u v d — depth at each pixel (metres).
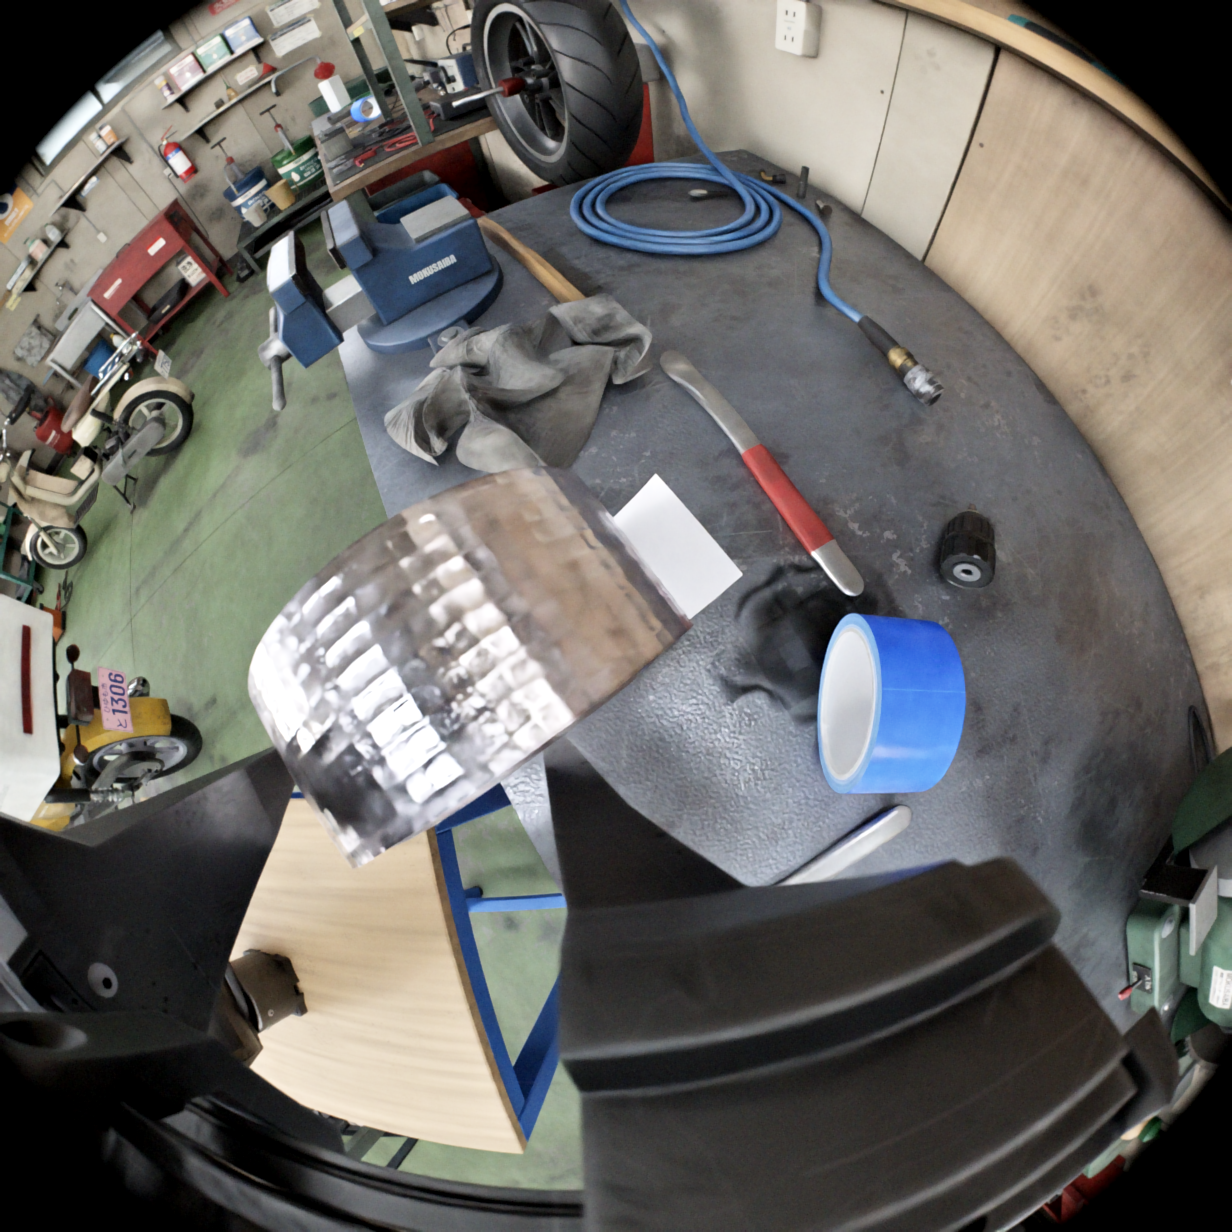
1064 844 0.236
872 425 0.328
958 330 0.347
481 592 0.069
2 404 1.124
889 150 0.284
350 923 0.267
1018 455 0.311
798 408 0.337
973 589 0.292
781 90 0.316
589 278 0.393
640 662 0.076
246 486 1.453
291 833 0.285
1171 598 0.261
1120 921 0.201
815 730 0.284
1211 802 0.141
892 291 0.364
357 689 0.064
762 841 0.272
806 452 0.327
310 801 0.074
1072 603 0.278
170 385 1.310
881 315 0.356
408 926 0.265
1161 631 0.256
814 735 0.284
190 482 1.525
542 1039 0.368
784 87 0.308
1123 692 0.253
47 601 1.611
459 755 0.063
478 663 0.066
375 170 0.577
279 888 0.276
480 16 0.261
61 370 1.311
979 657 0.281
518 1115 0.238
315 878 0.276
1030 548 0.293
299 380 1.555
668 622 0.087
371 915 0.268
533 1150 0.840
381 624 0.065
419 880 0.272
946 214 0.296
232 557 1.384
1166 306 0.129
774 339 0.355
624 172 0.441
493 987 1.003
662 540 0.149
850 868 0.261
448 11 0.513
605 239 0.397
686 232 0.387
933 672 0.194
